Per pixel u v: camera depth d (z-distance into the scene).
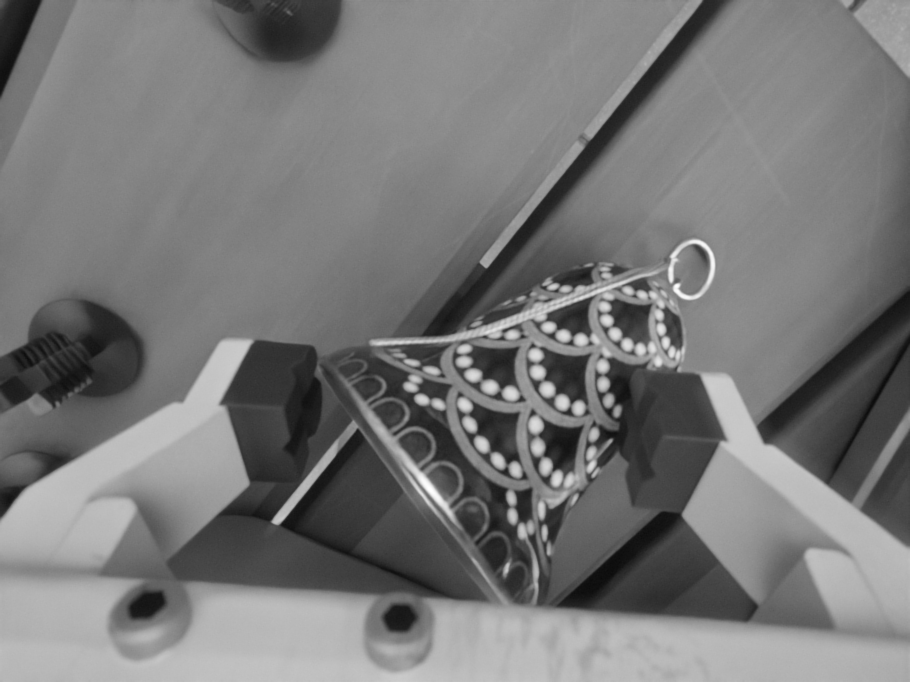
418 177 0.125
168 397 0.145
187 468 0.079
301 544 0.154
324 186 0.125
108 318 0.134
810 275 0.134
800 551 0.073
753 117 0.121
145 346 0.140
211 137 0.121
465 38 0.115
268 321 0.137
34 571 0.060
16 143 0.122
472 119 0.120
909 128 0.122
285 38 0.112
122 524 0.064
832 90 0.119
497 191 0.126
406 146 0.122
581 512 0.160
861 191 0.127
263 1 0.092
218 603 0.051
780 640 0.051
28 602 0.050
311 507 0.160
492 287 0.136
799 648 0.051
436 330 0.159
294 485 0.156
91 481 0.068
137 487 0.073
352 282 0.134
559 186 0.138
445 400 0.089
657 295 0.109
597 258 0.132
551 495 0.094
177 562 0.133
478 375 0.095
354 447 0.157
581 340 0.100
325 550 0.156
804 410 0.150
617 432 0.103
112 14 0.113
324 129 0.121
